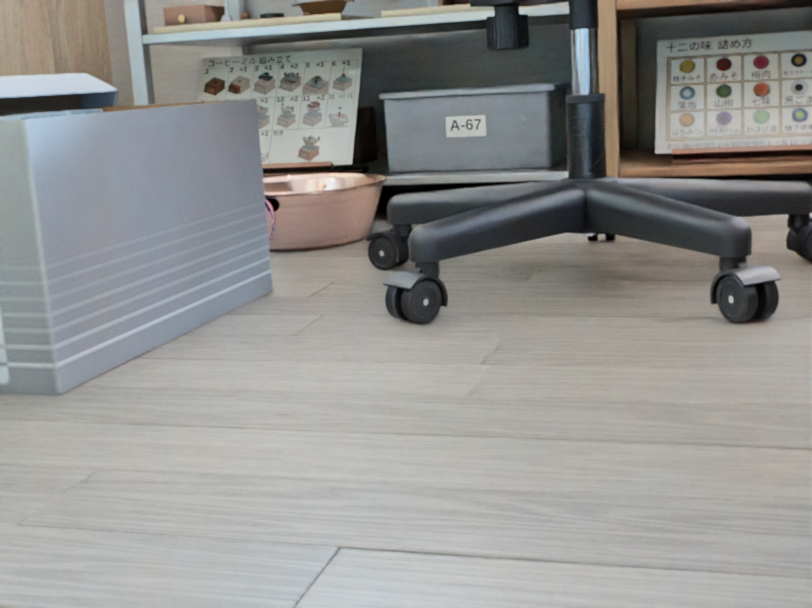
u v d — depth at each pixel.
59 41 2.673
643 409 1.024
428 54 2.958
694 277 1.625
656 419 0.993
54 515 0.849
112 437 1.033
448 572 0.715
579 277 1.676
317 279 1.788
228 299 1.559
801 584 0.671
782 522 0.760
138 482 0.910
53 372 1.179
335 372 1.215
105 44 2.873
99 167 1.251
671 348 1.234
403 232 1.811
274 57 2.679
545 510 0.804
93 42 2.818
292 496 0.860
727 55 2.369
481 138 2.429
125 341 1.306
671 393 1.067
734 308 1.330
